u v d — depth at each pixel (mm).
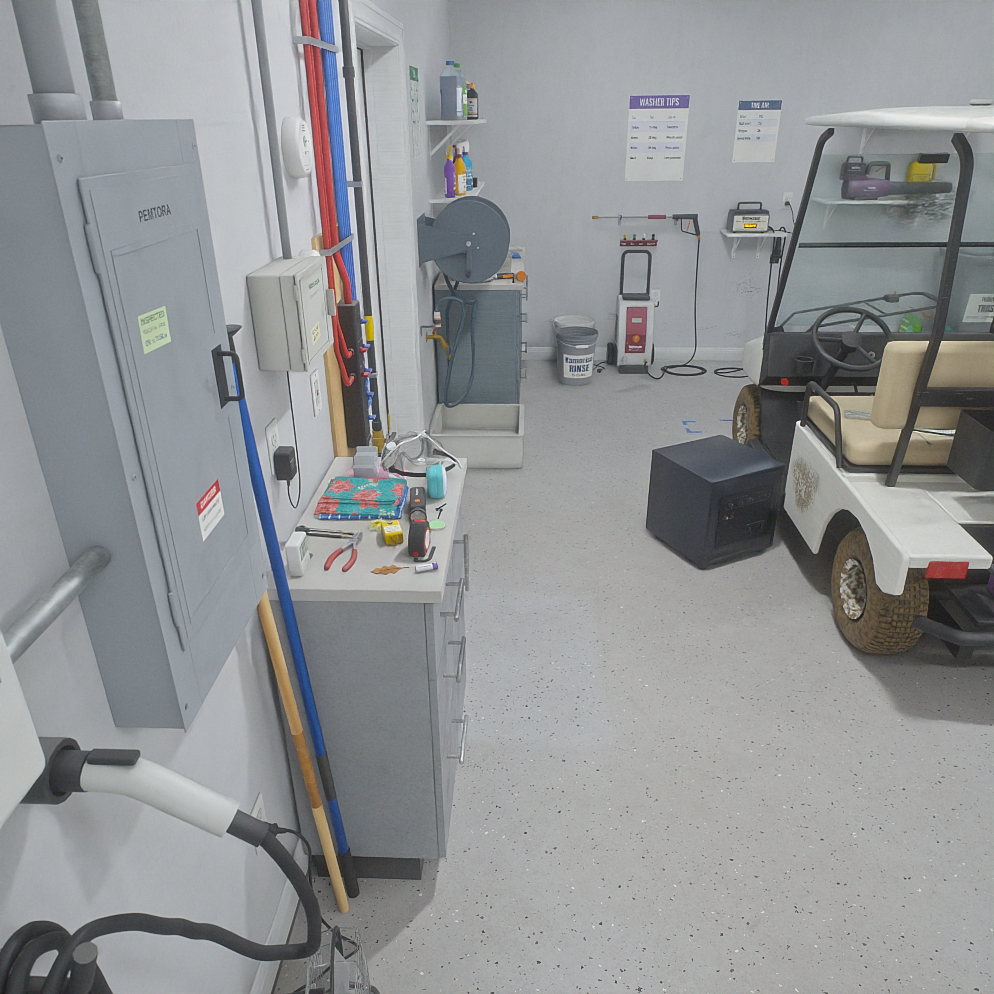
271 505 1747
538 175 5728
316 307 1710
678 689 2687
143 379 939
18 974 769
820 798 2254
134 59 1125
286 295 1582
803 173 5642
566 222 5861
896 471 2755
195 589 1093
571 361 5620
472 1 5273
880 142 5532
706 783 2309
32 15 807
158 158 986
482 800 2261
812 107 5456
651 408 5249
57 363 861
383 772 1847
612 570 3392
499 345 4688
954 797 2253
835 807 2225
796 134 5534
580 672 2774
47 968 942
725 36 5295
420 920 1925
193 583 1086
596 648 2898
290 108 1854
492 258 4012
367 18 2657
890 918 1917
